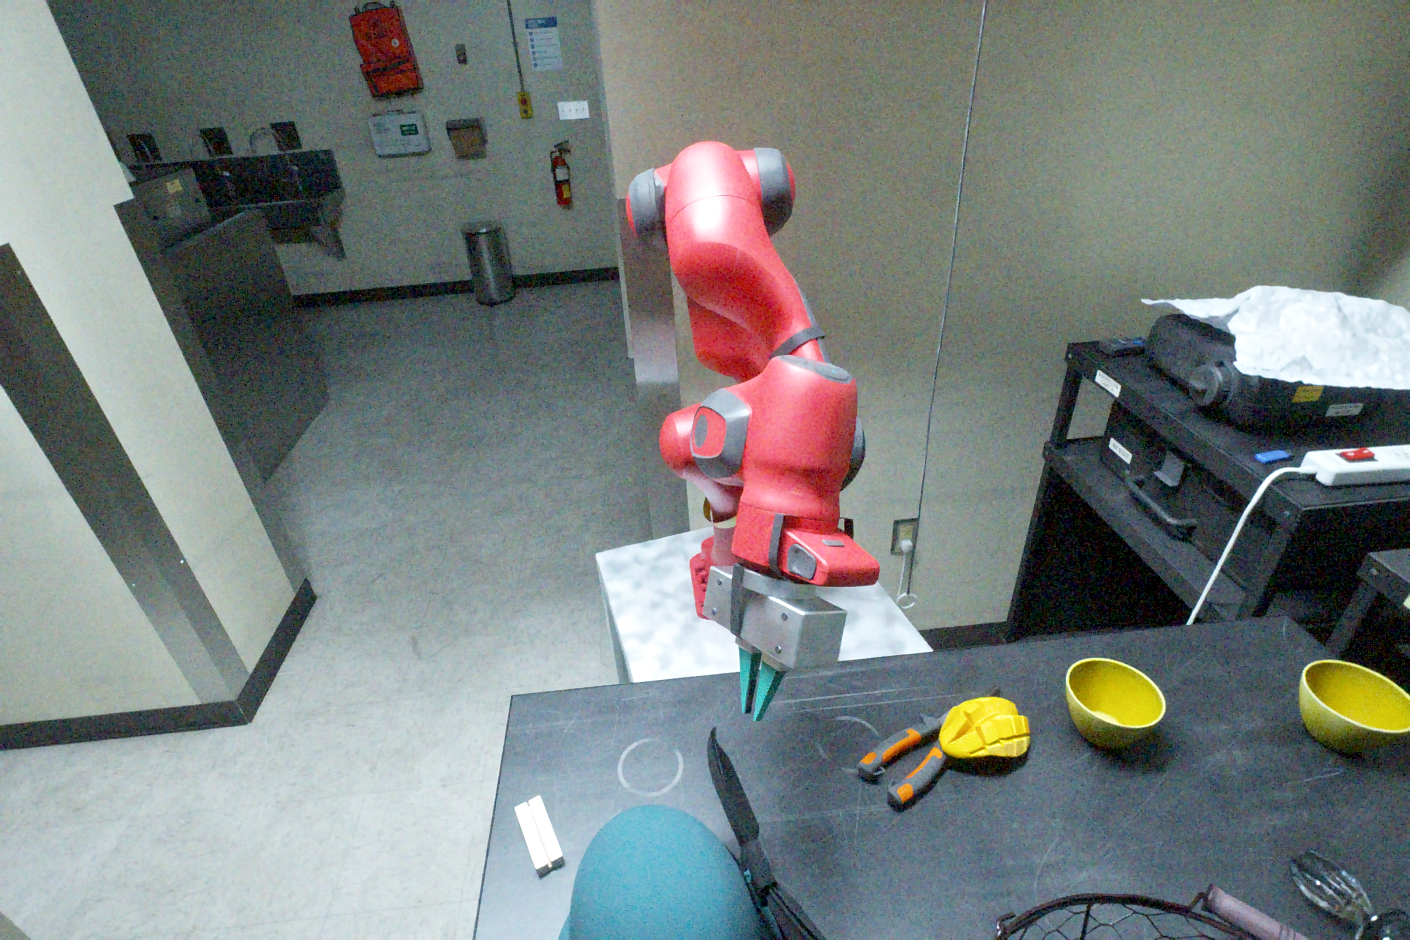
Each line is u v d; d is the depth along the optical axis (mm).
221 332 3030
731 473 637
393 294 5454
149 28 4474
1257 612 1096
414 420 3697
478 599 2486
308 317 5245
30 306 1484
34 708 2001
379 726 2052
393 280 5402
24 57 1531
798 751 870
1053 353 1648
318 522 2959
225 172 4883
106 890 1697
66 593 1801
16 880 1734
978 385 1678
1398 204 1496
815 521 584
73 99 1655
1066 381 1531
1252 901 695
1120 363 1411
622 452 3275
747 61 1292
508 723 936
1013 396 1700
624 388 3852
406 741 2001
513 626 2361
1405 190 1480
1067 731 868
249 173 4905
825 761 856
